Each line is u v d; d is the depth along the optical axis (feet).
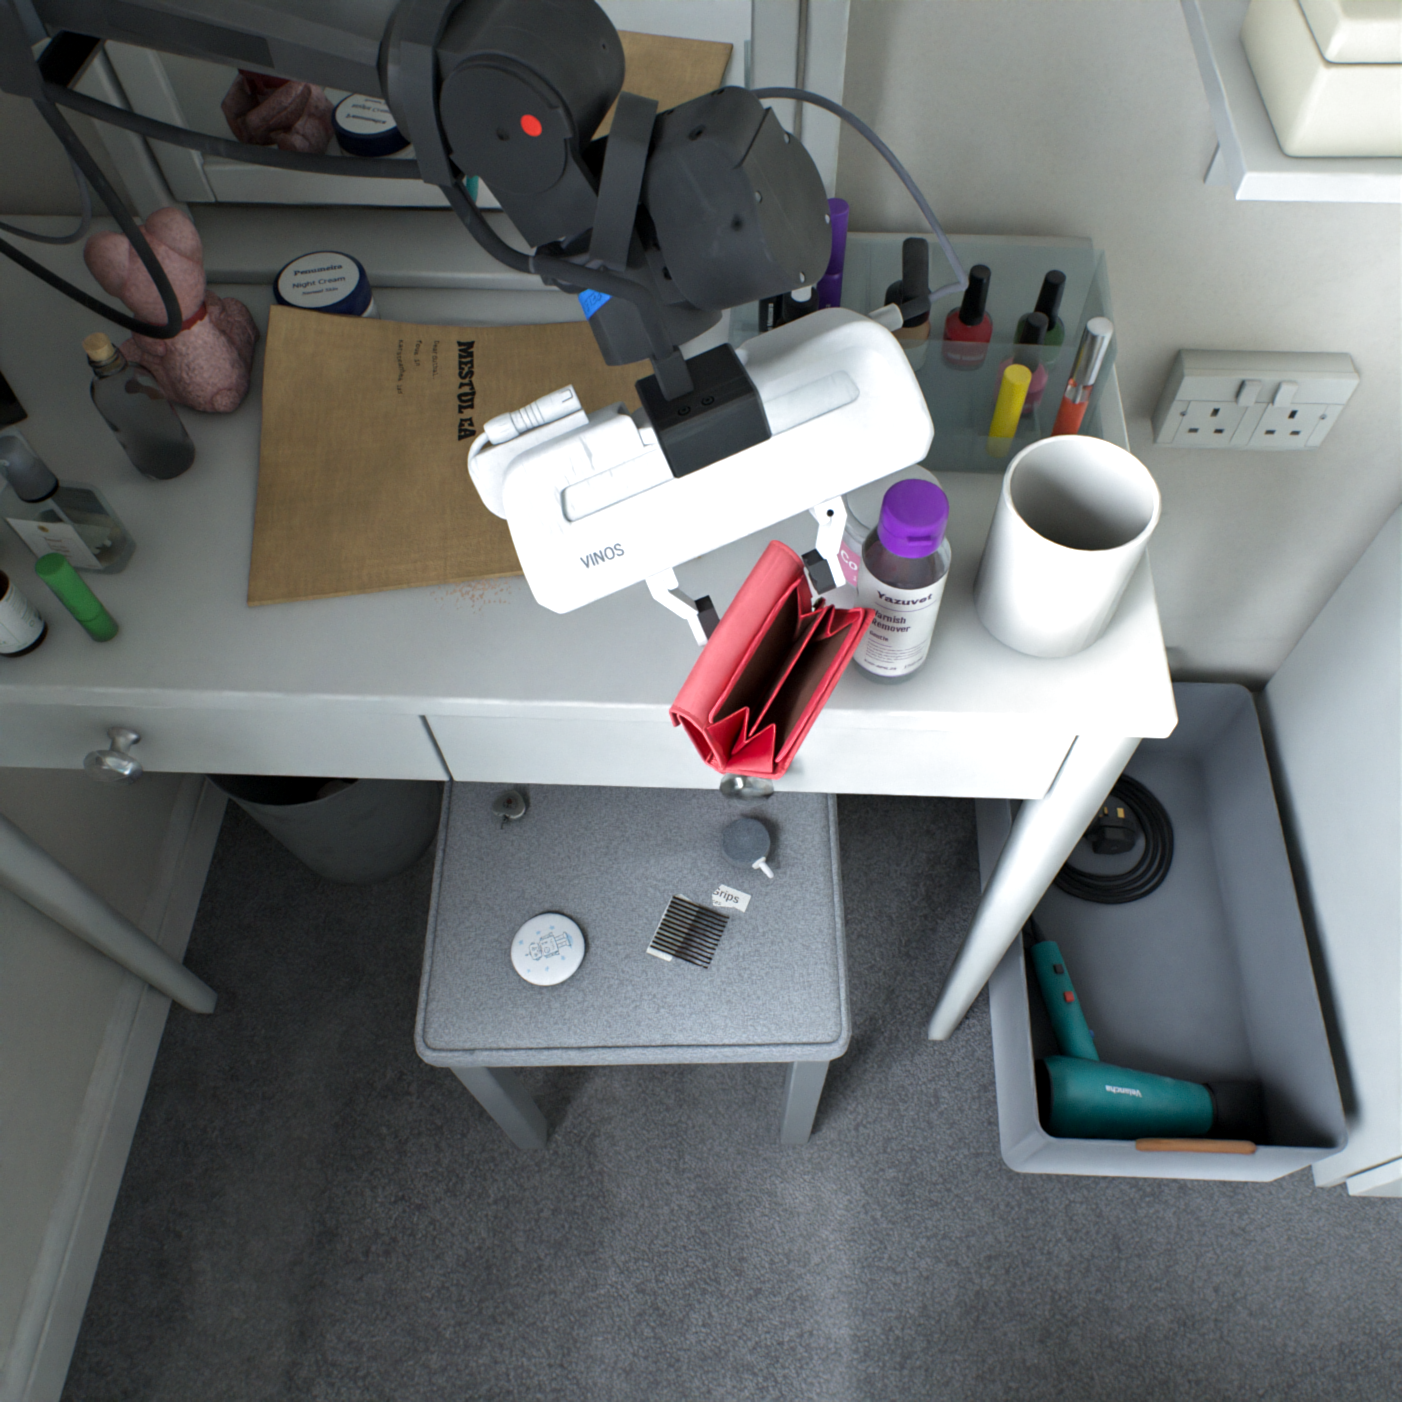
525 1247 4.036
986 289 2.498
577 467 1.701
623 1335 3.900
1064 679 2.256
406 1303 3.951
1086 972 4.498
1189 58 2.584
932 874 4.721
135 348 2.575
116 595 2.366
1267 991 4.253
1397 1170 3.619
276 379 2.535
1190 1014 4.415
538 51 1.384
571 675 2.265
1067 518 2.306
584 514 1.742
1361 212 2.896
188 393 2.556
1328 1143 3.771
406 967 4.537
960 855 4.762
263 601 2.342
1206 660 4.624
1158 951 4.539
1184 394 3.283
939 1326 3.909
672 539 1.772
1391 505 3.809
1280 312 3.165
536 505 1.714
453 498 2.468
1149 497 2.082
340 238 2.843
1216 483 3.751
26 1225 3.689
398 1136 4.222
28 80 1.538
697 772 2.541
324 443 2.547
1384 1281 3.971
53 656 2.293
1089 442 2.129
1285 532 3.944
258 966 4.541
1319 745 4.188
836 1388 3.820
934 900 4.665
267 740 2.489
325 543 2.413
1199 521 3.912
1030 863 2.903
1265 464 3.668
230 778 4.255
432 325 2.685
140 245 1.849
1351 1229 4.053
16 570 2.399
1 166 2.927
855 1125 4.234
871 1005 4.454
